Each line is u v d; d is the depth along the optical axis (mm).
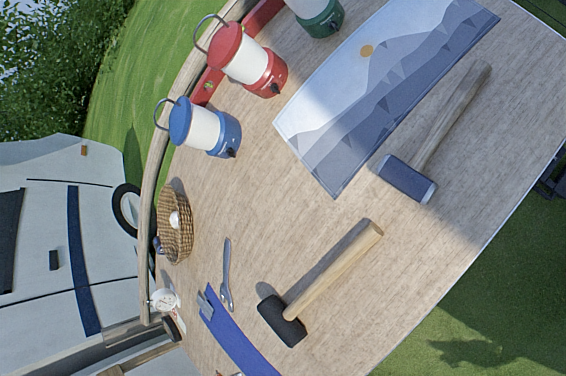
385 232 366
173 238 232
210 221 301
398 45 444
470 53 459
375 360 299
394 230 369
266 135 373
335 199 364
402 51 442
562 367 935
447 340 930
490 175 409
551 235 1116
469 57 457
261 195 344
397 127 410
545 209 1144
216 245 290
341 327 308
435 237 374
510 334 970
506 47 471
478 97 440
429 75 436
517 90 451
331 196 364
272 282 305
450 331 945
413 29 456
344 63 423
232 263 291
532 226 1118
